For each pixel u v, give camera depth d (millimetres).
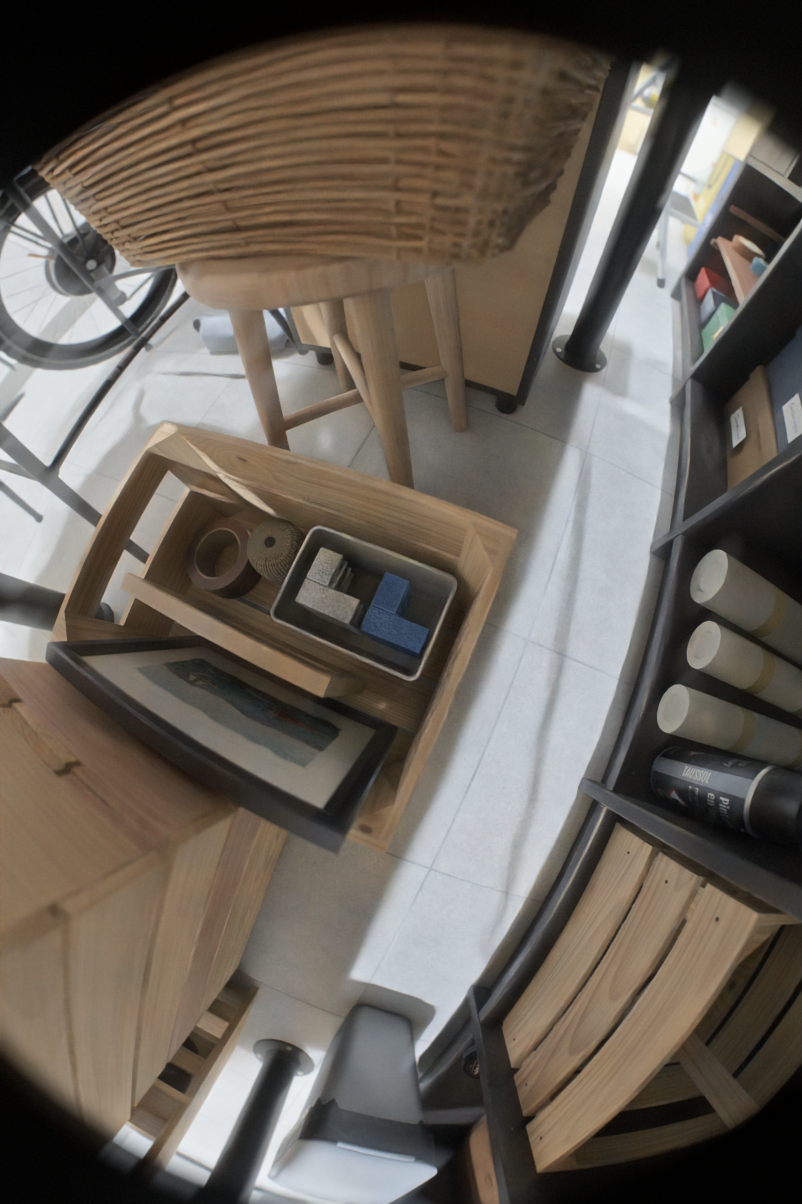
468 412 526
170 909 151
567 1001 237
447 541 336
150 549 490
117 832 134
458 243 118
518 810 425
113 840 126
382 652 447
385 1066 252
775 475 240
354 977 378
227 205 102
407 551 409
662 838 239
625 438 521
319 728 350
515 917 397
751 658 318
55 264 271
